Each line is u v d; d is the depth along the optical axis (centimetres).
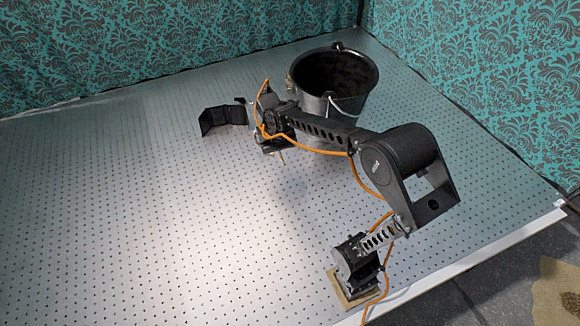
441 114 126.8
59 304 84.3
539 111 100.9
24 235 97.9
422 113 127.6
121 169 113.8
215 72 150.7
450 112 127.4
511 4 97.7
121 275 89.0
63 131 127.7
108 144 122.1
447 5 118.6
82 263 91.5
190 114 131.8
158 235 96.4
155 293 85.3
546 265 155.0
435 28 127.9
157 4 127.3
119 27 128.2
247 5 142.9
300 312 81.1
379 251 91.3
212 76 148.7
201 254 92.0
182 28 137.7
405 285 84.5
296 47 162.6
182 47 144.9
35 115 134.7
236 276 87.6
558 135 96.5
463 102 128.1
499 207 98.8
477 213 97.7
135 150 119.6
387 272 86.9
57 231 98.5
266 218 99.0
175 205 103.2
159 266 90.1
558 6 85.8
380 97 134.9
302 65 112.6
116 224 99.4
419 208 40.8
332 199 102.7
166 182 109.4
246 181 108.5
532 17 93.1
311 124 61.2
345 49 112.8
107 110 135.2
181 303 83.4
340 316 80.2
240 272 88.3
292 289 84.8
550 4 87.4
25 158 118.8
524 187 103.3
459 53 120.9
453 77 127.4
